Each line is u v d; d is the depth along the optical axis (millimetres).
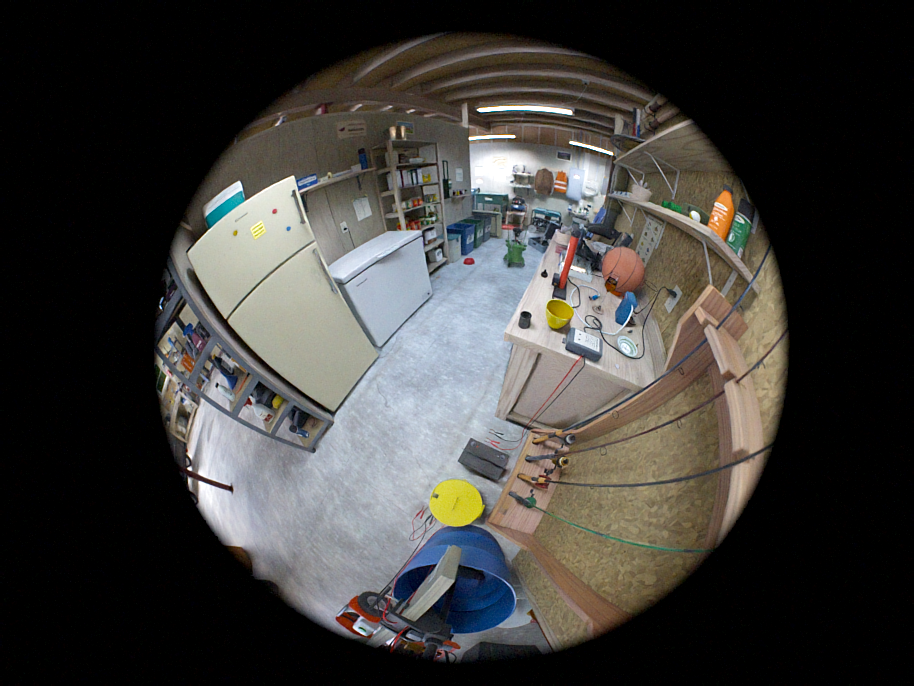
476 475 1029
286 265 589
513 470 954
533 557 378
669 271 445
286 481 782
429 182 1595
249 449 823
